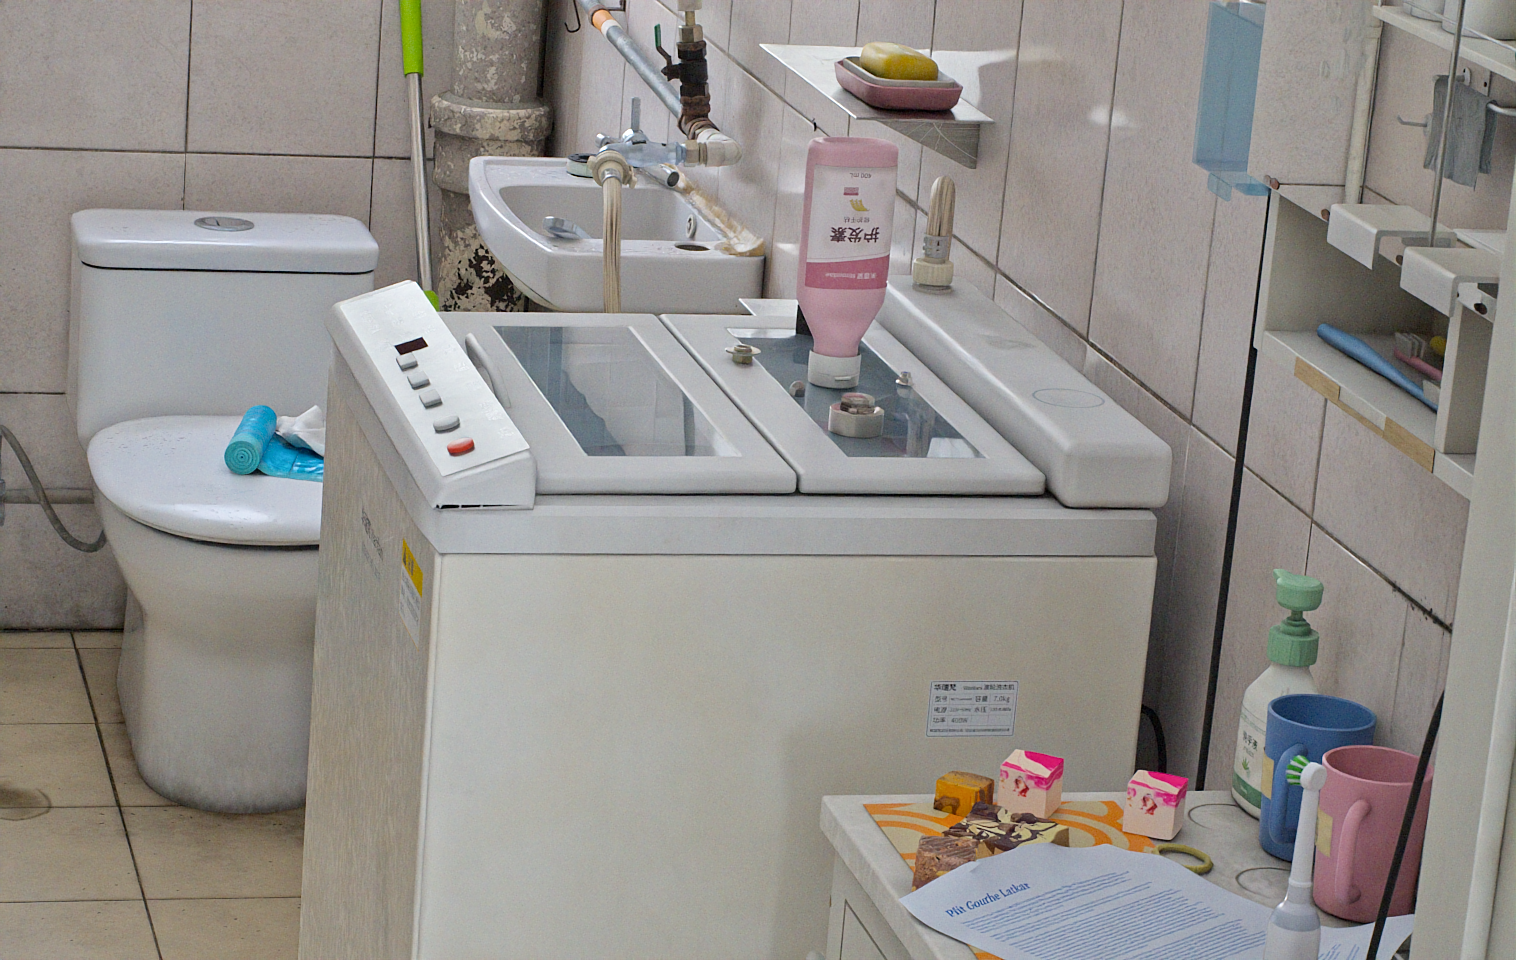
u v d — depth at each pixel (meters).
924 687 3.034
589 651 2.960
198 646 4.910
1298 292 2.668
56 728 5.216
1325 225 2.659
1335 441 2.867
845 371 3.235
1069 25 3.423
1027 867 2.677
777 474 2.989
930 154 3.802
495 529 2.915
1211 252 3.102
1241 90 3.044
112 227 5.184
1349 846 2.611
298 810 5.005
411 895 3.001
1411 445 2.437
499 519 2.913
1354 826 2.611
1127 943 2.596
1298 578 2.823
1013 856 2.677
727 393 3.208
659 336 3.357
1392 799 2.636
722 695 2.996
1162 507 3.201
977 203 3.663
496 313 3.393
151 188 5.442
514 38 5.344
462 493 2.901
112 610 5.599
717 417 3.125
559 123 5.414
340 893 3.323
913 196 3.856
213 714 4.949
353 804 3.262
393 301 3.350
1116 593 3.050
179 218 5.264
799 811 3.038
